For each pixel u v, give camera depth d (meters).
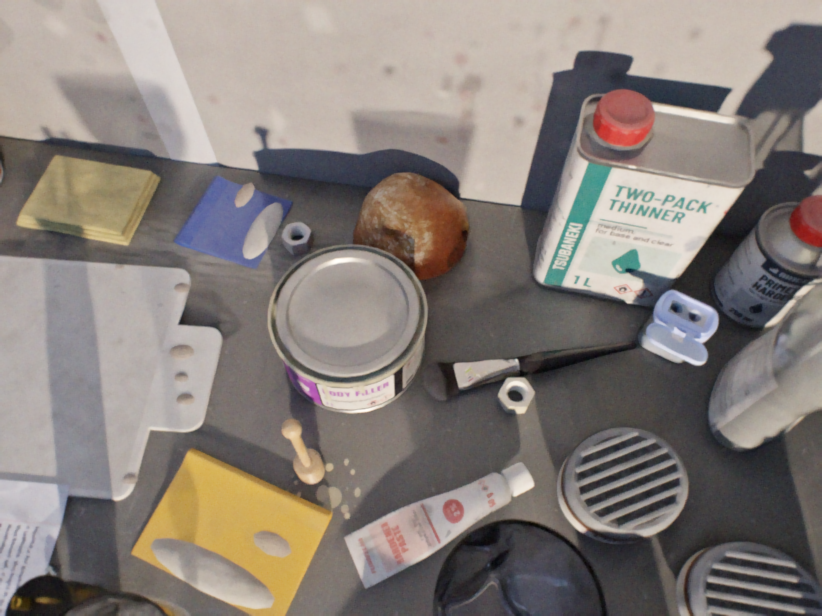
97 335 0.527
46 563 0.446
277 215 0.587
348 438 0.491
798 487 0.474
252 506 0.463
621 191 0.432
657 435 0.493
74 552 0.451
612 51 0.438
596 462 0.443
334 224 0.587
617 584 0.442
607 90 0.468
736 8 0.397
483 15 0.431
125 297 0.544
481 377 0.501
